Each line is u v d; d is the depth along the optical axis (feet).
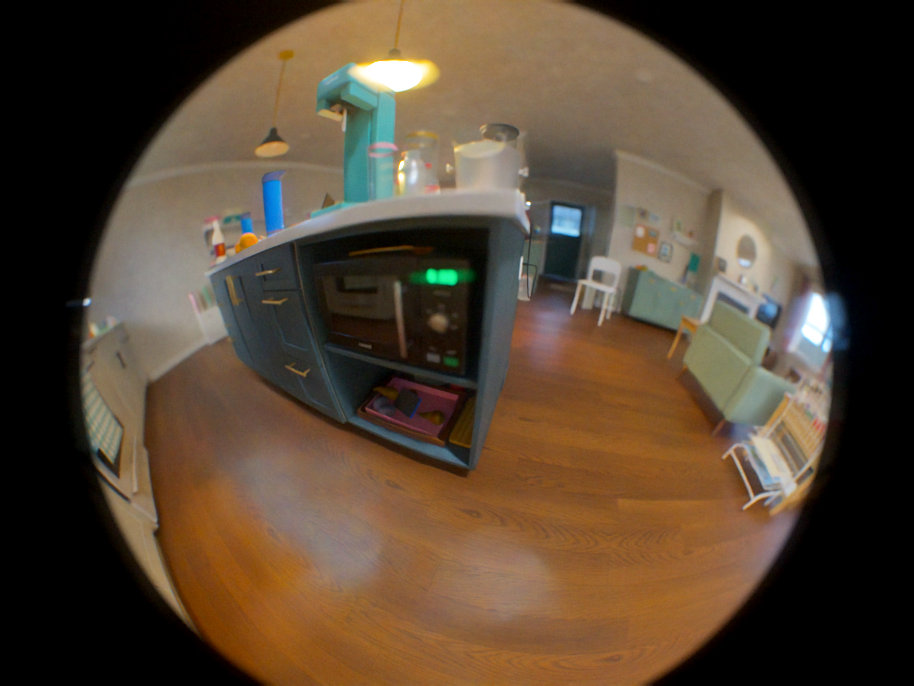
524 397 4.012
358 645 0.737
